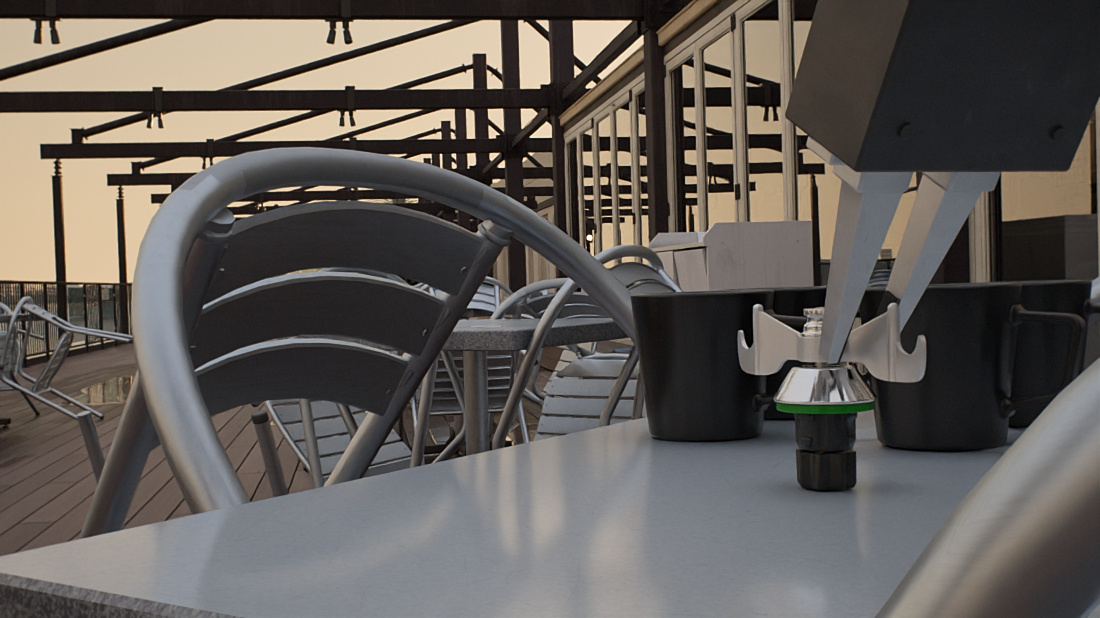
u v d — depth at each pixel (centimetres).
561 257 105.6
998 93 46.9
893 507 51.8
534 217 104.3
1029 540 20.2
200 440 62.5
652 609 37.0
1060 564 20.0
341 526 51.4
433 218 98.0
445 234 99.6
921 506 51.9
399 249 97.1
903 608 21.7
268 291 88.8
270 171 82.7
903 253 53.9
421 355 105.8
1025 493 20.4
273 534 50.1
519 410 569.9
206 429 63.2
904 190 50.1
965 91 46.2
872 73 45.1
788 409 55.9
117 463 85.8
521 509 54.0
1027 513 20.3
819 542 45.5
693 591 38.9
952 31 44.5
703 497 55.6
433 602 38.6
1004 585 20.4
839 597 37.7
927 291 66.0
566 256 105.7
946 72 45.4
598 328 295.7
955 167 48.1
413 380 106.7
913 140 46.5
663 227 900.5
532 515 52.5
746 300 73.3
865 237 51.1
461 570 42.8
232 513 55.2
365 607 38.2
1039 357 75.4
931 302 66.0
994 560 20.5
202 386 89.1
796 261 475.3
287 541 48.6
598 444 74.7
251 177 80.7
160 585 41.9
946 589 21.0
